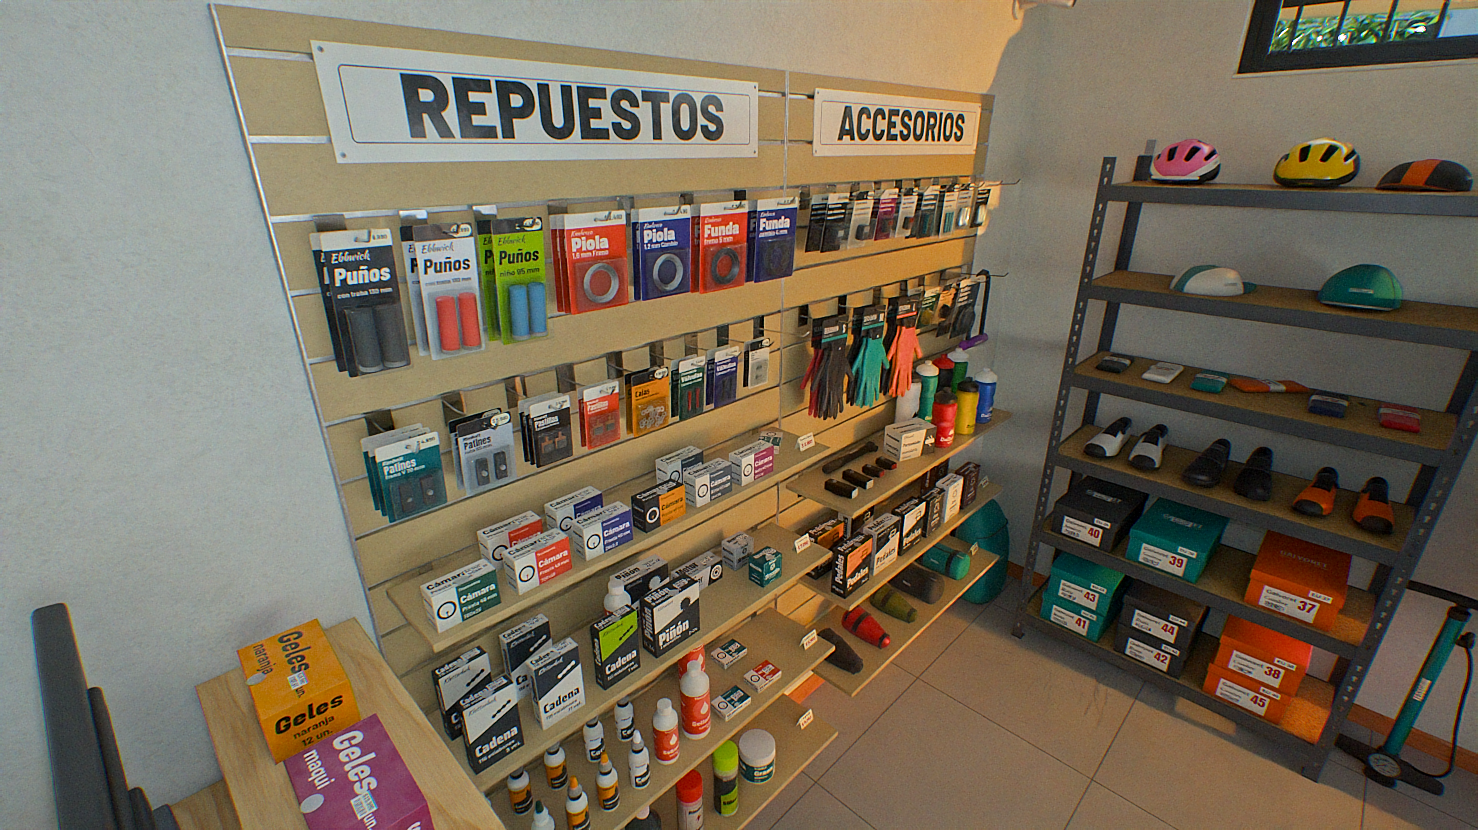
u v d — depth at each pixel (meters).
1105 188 1.995
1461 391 1.847
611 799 1.370
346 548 1.082
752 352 1.465
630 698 1.665
